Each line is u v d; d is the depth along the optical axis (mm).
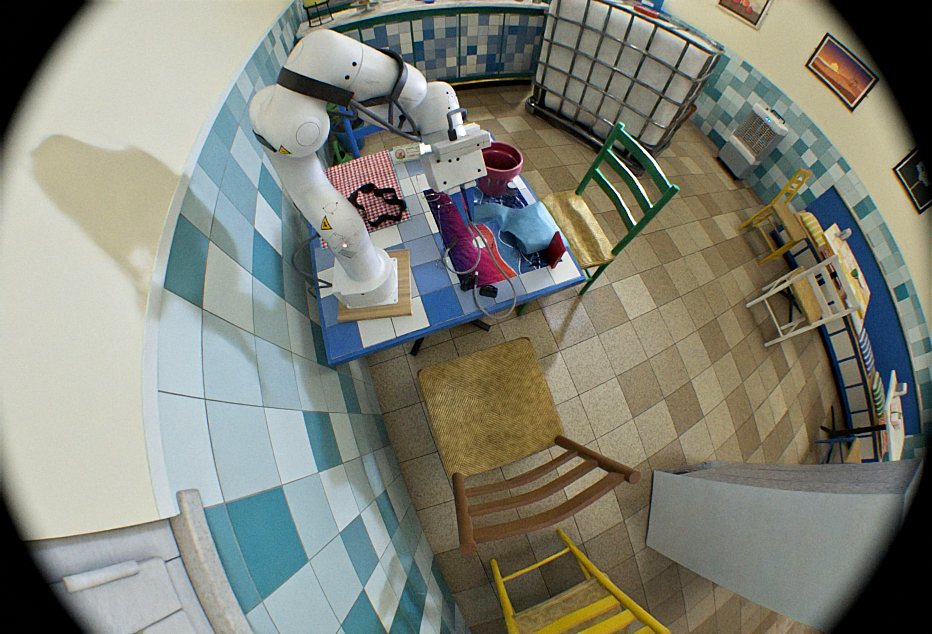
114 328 171
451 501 1150
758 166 1834
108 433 130
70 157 93
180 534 166
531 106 2033
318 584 326
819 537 225
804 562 229
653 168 769
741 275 1596
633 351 1395
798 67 775
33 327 68
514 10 1523
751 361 1357
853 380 1002
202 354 320
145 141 217
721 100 1858
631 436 1239
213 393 319
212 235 402
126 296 195
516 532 420
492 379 911
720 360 1366
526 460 1216
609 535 1061
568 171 1856
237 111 521
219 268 412
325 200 423
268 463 384
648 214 840
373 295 617
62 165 85
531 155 1906
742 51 1233
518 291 695
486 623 905
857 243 943
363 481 750
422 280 704
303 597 274
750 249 1698
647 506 1101
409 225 763
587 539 1062
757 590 327
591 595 632
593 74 1444
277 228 725
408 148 822
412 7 1335
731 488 644
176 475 197
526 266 719
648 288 1530
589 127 1865
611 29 1082
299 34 1235
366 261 536
